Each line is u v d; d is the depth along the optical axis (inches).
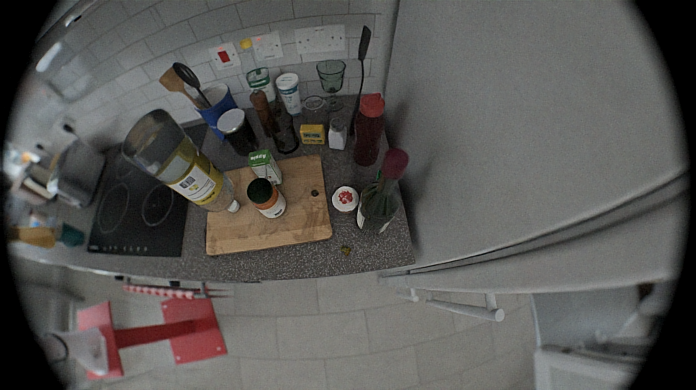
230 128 19.44
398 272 31.41
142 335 26.08
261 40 18.81
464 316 45.48
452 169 13.07
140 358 36.34
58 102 13.76
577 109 4.12
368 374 40.19
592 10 2.41
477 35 7.87
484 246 10.12
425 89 15.06
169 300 45.47
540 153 6.04
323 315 46.84
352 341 44.01
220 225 19.57
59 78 11.47
